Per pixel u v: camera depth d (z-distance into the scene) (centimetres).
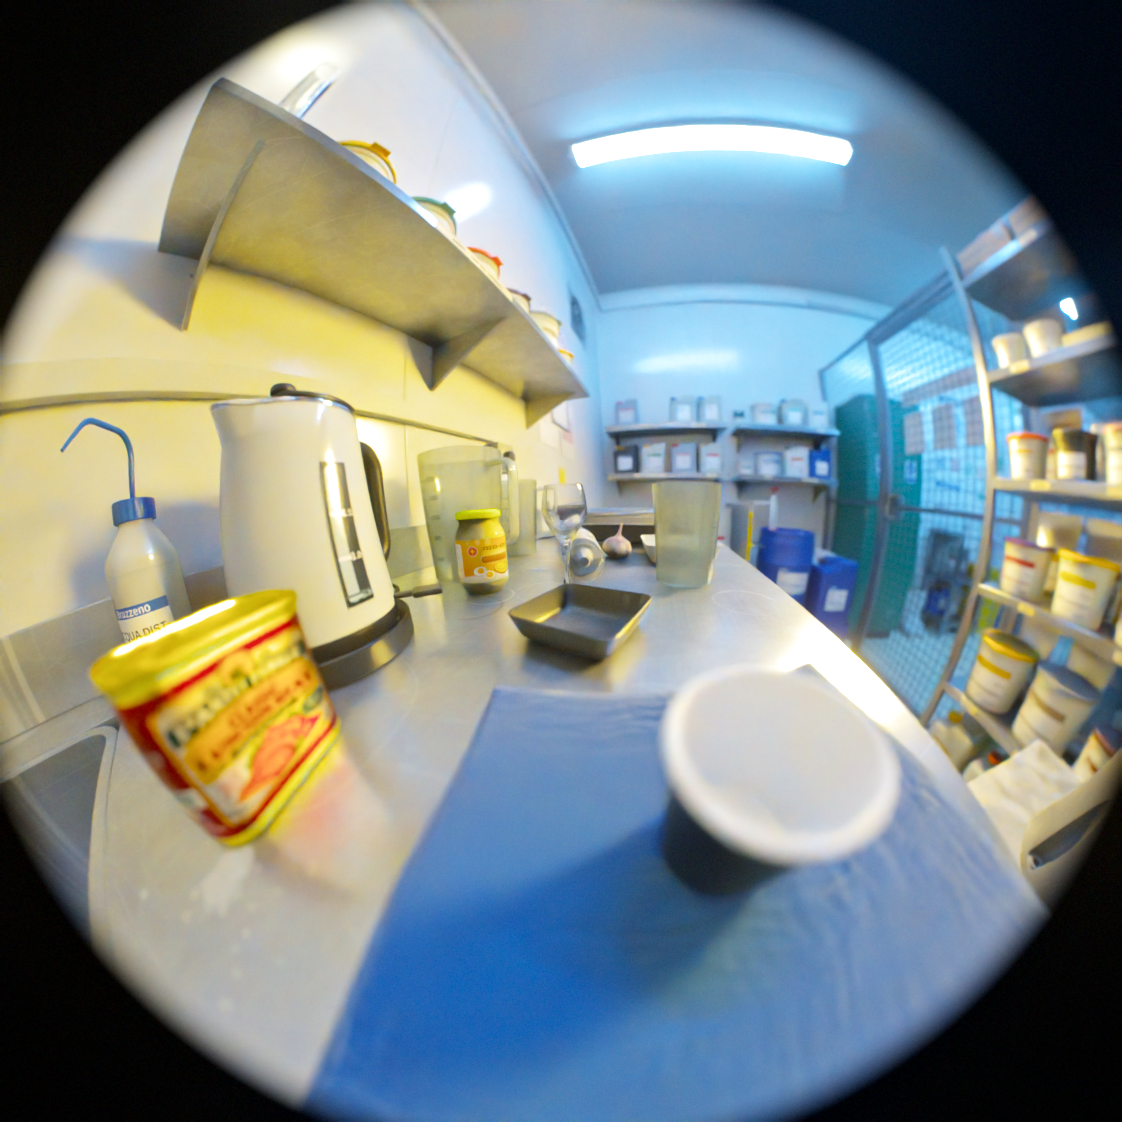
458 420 57.7
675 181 60.6
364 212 12.2
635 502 229.0
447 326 41.0
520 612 23.8
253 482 11.6
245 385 17.6
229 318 12.7
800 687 6.4
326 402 14.7
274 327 18.9
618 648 20.8
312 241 12.8
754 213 66.6
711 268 128.6
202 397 13.6
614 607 26.6
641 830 7.2
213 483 17.7
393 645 19.8
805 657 15.7
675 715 6.2
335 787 8.1
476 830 7.4
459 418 57.9
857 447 118.3
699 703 7.4
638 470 211.6
